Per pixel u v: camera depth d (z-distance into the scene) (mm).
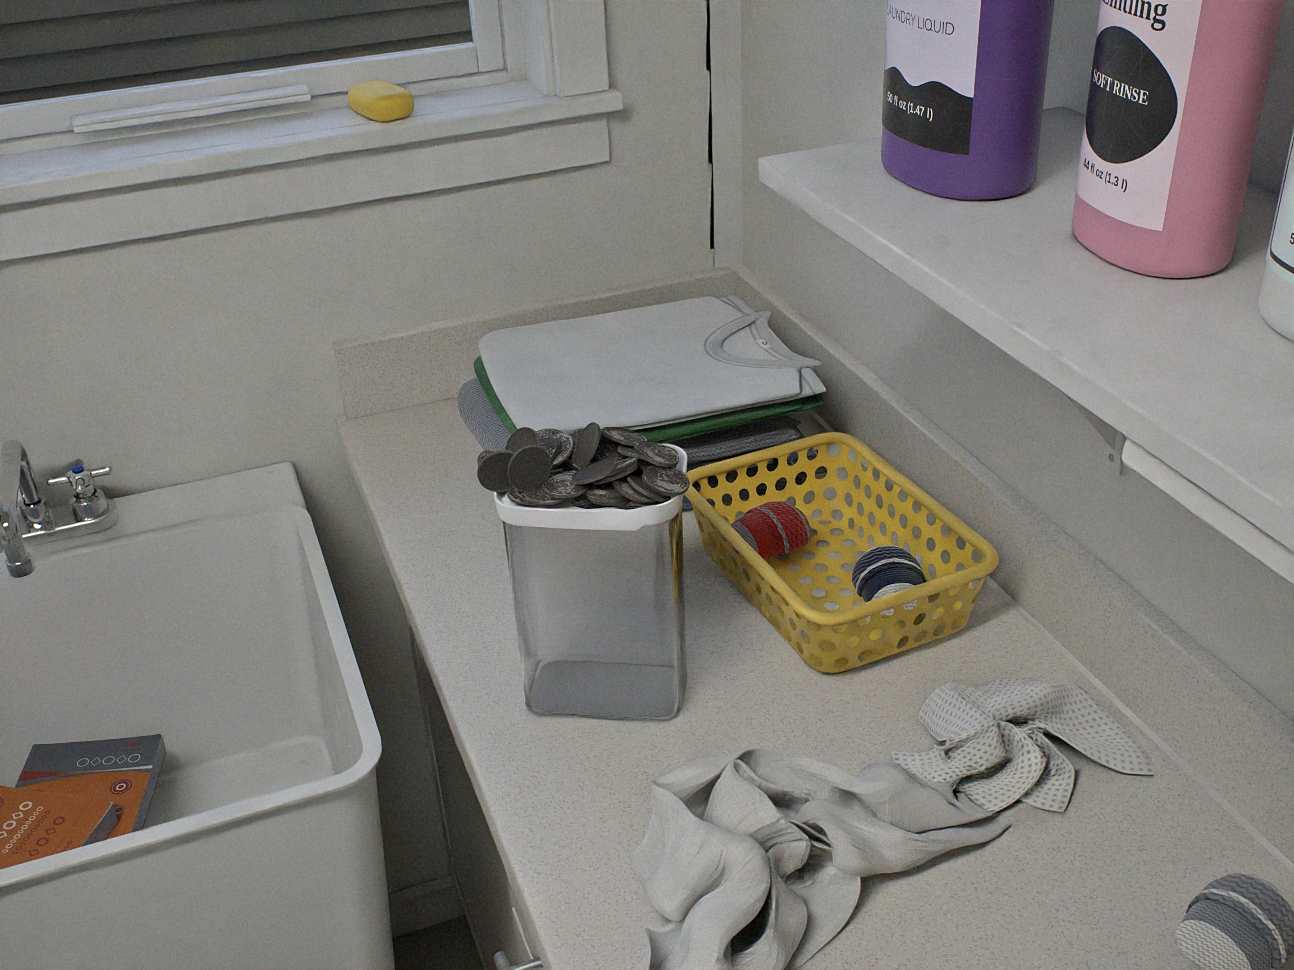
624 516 1061
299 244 1573
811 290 1616
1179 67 730
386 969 1375
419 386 1693
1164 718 1117
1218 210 766
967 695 1158
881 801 1016
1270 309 721
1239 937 897
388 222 1598
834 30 1422
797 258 1633
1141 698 1141
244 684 1677
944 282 806
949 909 992
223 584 1611
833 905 990
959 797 1073
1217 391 674
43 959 1186
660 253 1746
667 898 962
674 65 1631
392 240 1610
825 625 1156
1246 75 727
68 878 1148
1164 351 714
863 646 1198
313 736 1736
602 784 1118
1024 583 1274
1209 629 1069
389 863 2080
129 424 1603
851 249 1496
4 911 1142
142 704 1640
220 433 1649
